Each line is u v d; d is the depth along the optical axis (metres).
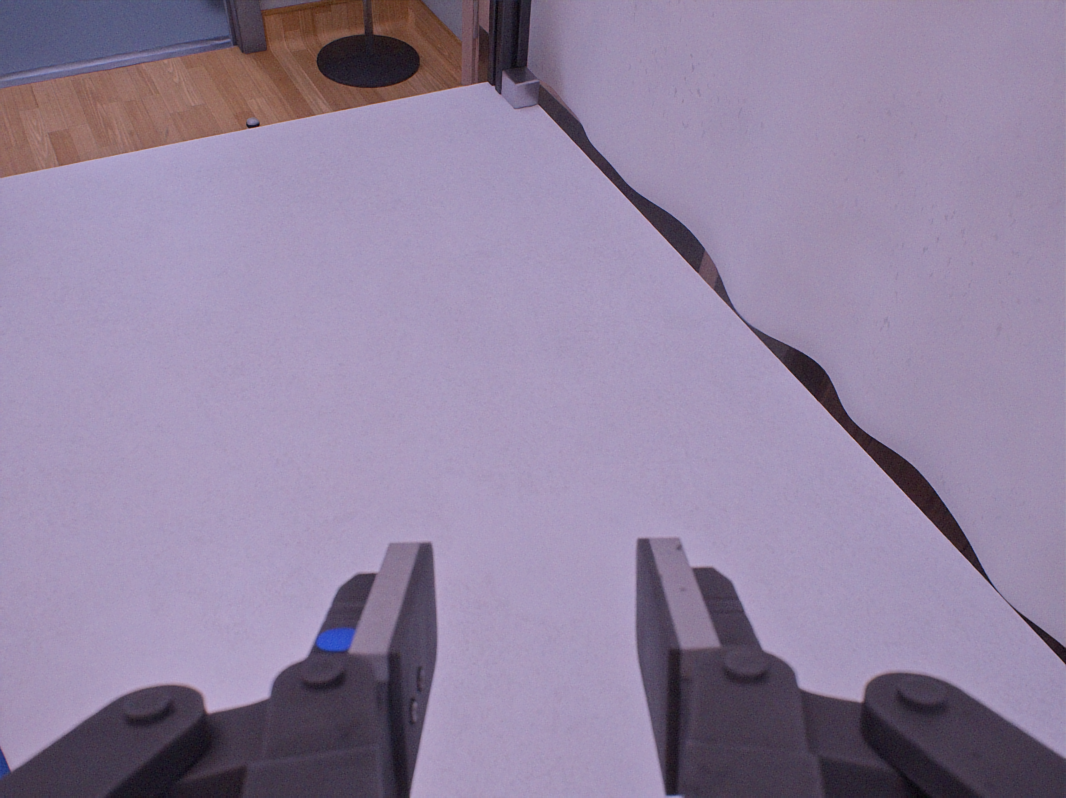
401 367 0.854
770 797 0.077
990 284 0.674
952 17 0.643
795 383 0.876
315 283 0.926
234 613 0.673
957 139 0.665
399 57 2.635
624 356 0.885
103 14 2.723
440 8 2.576
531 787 0.603
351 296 0.916
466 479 0.771
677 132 0.979
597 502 0.764
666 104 0.971
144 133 2.316
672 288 0.959
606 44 1.039
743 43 0.848
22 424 0.778
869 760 0.097
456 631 0.676
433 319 0.902
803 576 0.729
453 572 0.709
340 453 0.781
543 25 1.180
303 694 0.102
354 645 0.114
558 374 0.862
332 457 0.777
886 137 0.725
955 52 0.652
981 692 0.671
